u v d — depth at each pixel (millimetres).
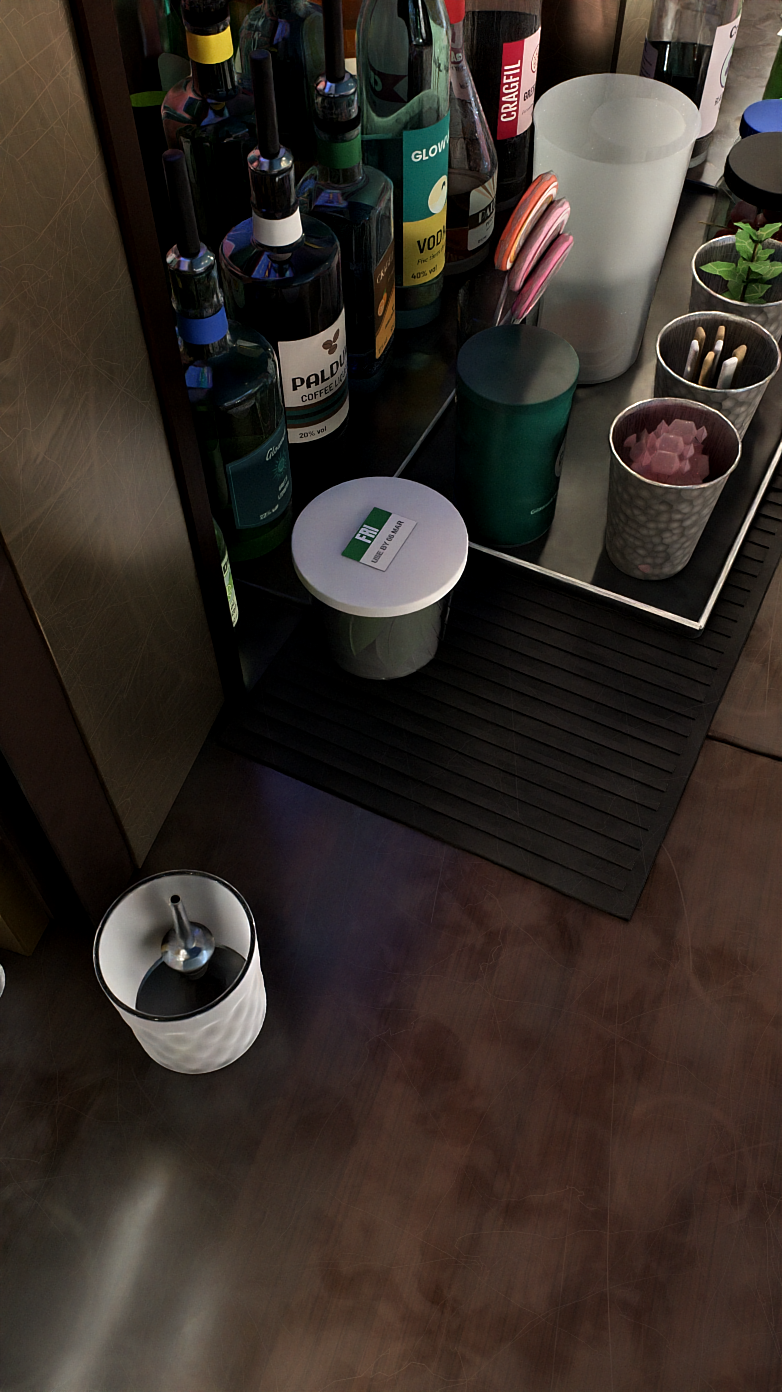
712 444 776
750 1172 602
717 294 833
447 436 901
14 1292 573
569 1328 562
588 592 803
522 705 762
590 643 793
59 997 657
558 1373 552
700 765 742
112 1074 632
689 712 758
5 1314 568
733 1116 618
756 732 756
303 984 660
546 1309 567
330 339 808
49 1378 553
